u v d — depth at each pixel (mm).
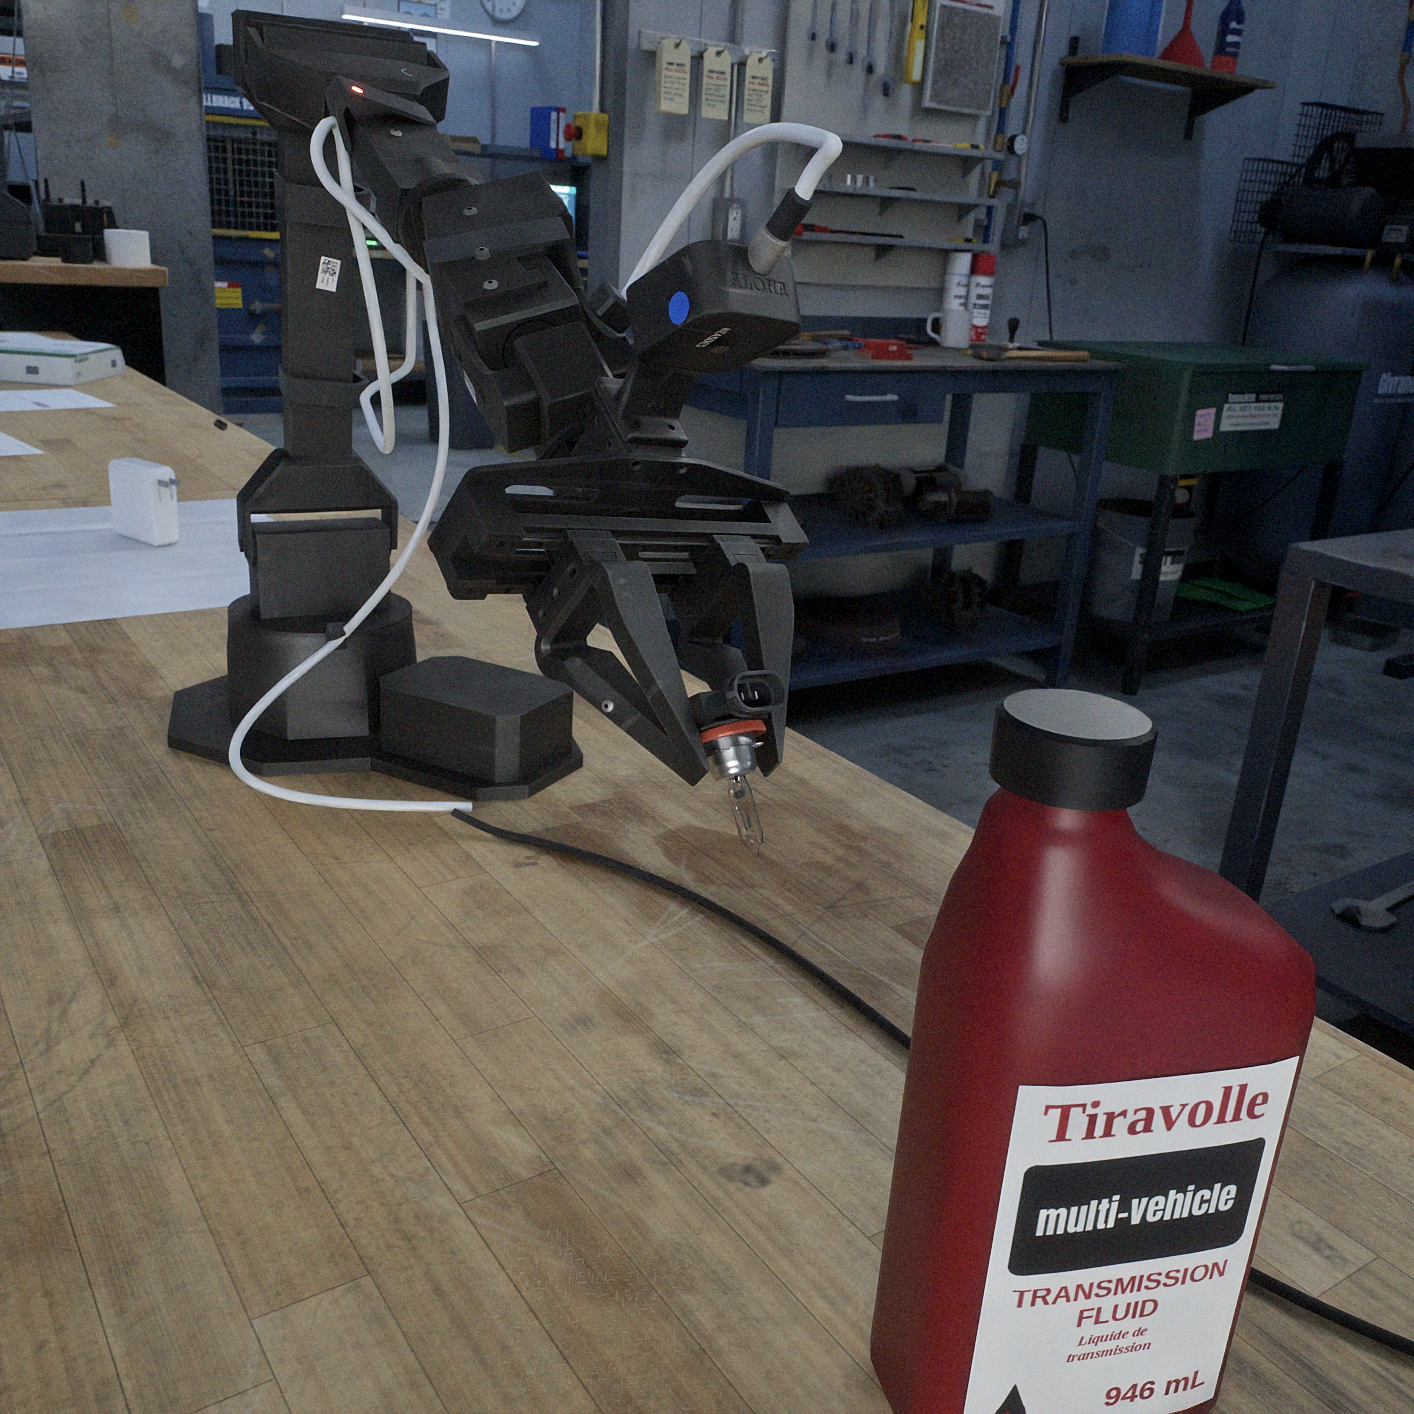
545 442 512
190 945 657
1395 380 4116
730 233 3245
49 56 4615
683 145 3153
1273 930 367
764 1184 520
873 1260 486
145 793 816
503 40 8137
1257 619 3913
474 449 6695
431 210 582
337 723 893
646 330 452
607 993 640
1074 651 4042
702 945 689
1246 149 4261
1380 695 3827
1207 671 3937
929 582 3677
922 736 3270
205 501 1580
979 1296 378
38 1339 428
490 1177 514
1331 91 4404
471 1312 451
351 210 656
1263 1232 513
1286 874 2669
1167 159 4075
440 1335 441
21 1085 547
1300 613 1872
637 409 484
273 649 873
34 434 1920
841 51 3278
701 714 463
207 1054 575
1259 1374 448
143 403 2254
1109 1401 401
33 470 1686
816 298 3508
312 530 890
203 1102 545
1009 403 4028
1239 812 2000
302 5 7455
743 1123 555
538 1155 528
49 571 1257
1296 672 1897
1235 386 3499
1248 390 3535
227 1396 413
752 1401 424
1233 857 2020
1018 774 343
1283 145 4355
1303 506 4233
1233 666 4003
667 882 740
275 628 874
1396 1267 500
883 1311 422
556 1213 498
